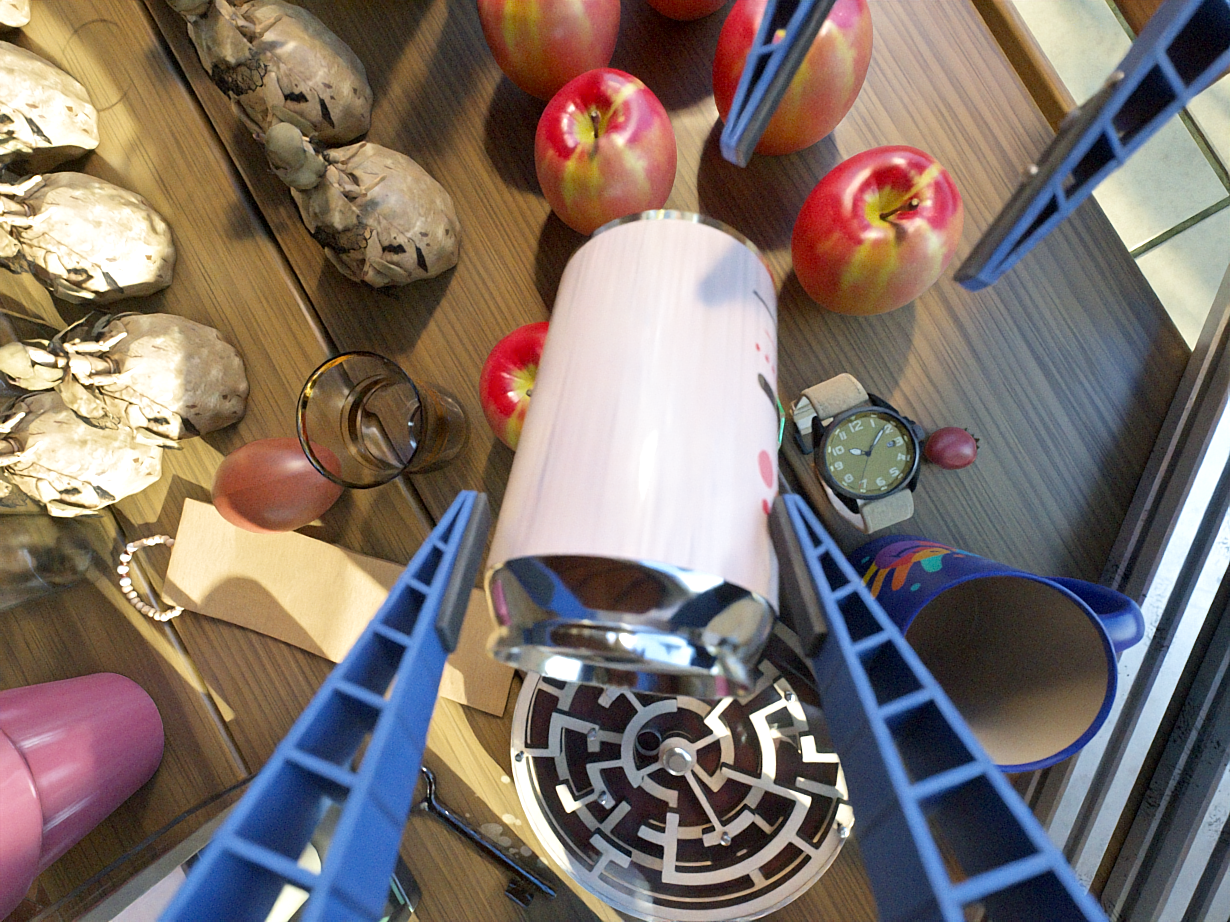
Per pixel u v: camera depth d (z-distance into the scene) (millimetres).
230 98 316
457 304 337
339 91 311
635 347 114
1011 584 246
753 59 95
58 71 355
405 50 335
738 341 121
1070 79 943
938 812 72
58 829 305
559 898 343
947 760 69
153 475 368
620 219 138
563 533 97
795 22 92
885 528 304
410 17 333
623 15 314
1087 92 940
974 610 291
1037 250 287
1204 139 921
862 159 239
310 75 299
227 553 362
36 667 397
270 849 64
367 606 348
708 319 119
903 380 299
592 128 260
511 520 108
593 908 340
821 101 246
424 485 345
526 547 100
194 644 376
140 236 342
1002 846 62
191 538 363
